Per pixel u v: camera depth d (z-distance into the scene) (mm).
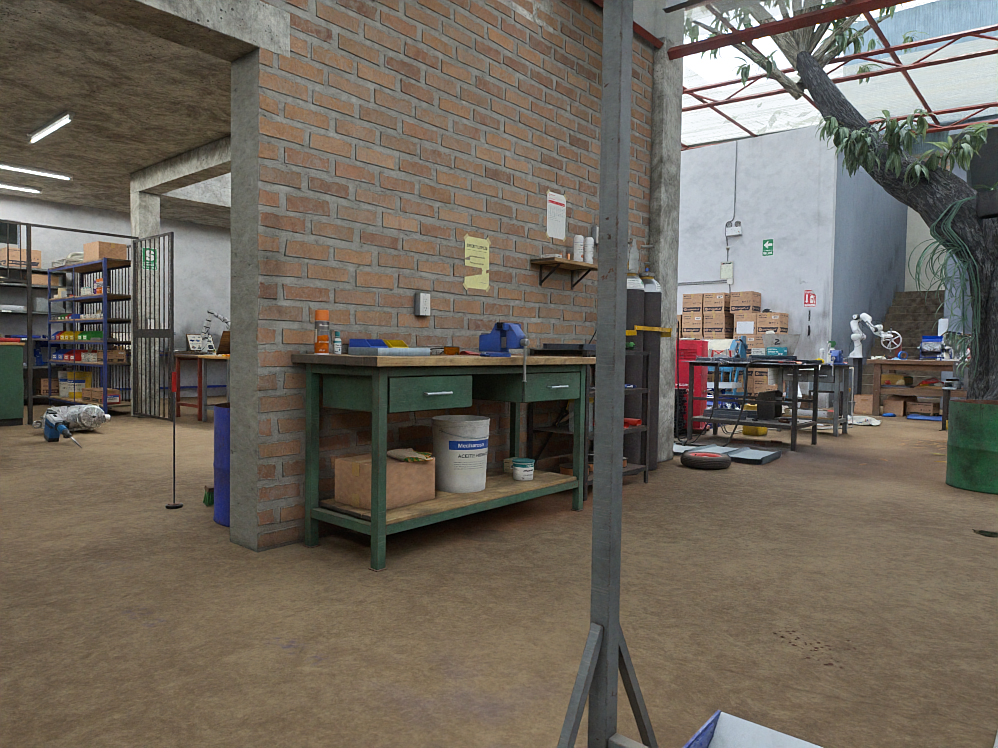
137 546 3077
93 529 3344
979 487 4615
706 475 5081
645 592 2597
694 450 6021
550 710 1737
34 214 9988
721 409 7318
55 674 1882
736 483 4789
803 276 11763
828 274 11500
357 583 2644
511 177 4236
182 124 6481
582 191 4820
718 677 1928
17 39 4711
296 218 3102
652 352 5198
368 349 2862
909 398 10511
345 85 3277
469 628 2237
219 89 5575
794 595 2591
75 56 4976
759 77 9386
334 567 2830
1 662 1947
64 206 10275
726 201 12630
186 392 11767
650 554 3083
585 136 4831
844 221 11987
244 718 1676
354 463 3050
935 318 14048
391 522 2846
